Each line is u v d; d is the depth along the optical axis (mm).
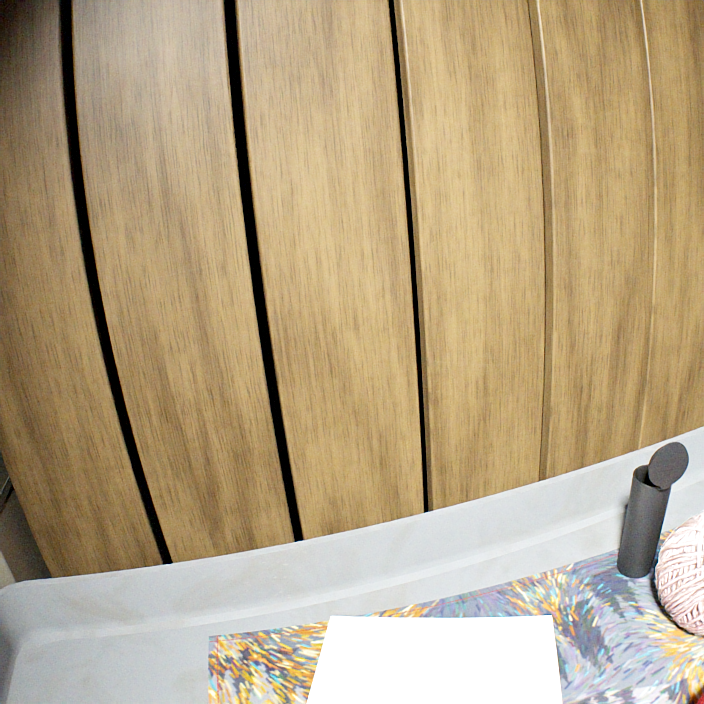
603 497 416
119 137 431
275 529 585
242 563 348
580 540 395
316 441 566
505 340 588
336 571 369
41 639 319
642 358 649
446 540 385
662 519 327
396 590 371
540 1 483
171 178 455
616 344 631
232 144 460
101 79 410
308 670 305
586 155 548
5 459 484
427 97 490
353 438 576
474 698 273
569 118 531
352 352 547
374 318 543
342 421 567
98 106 417
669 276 624
